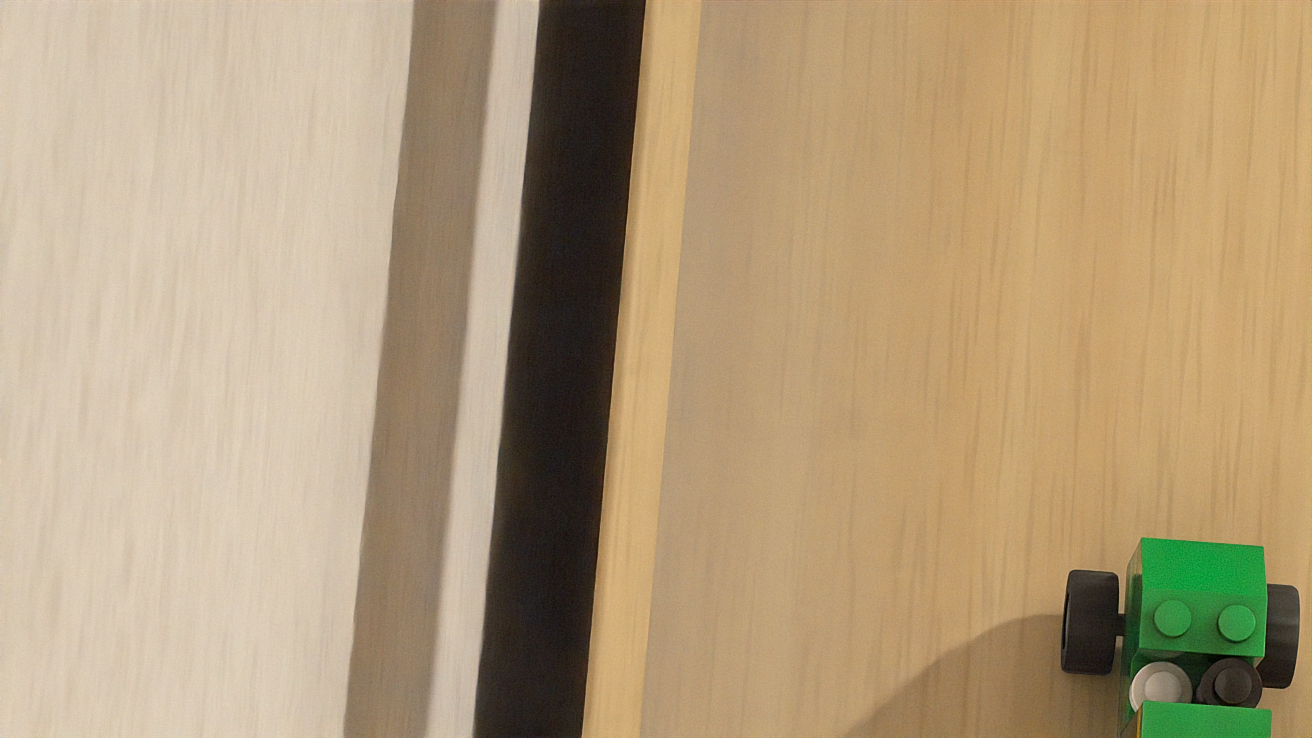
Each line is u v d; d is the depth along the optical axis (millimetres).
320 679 429
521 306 645
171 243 318
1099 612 424
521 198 630
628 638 437
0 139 253
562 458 761
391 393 475
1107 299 445
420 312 499
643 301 445
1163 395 443
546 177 675
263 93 359
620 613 438
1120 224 446
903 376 443
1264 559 408
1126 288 445
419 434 509
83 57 277
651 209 447
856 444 442
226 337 349
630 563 439
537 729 749
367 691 473
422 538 522
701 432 442
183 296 325
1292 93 449
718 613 438
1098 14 451
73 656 290
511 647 676
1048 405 442
